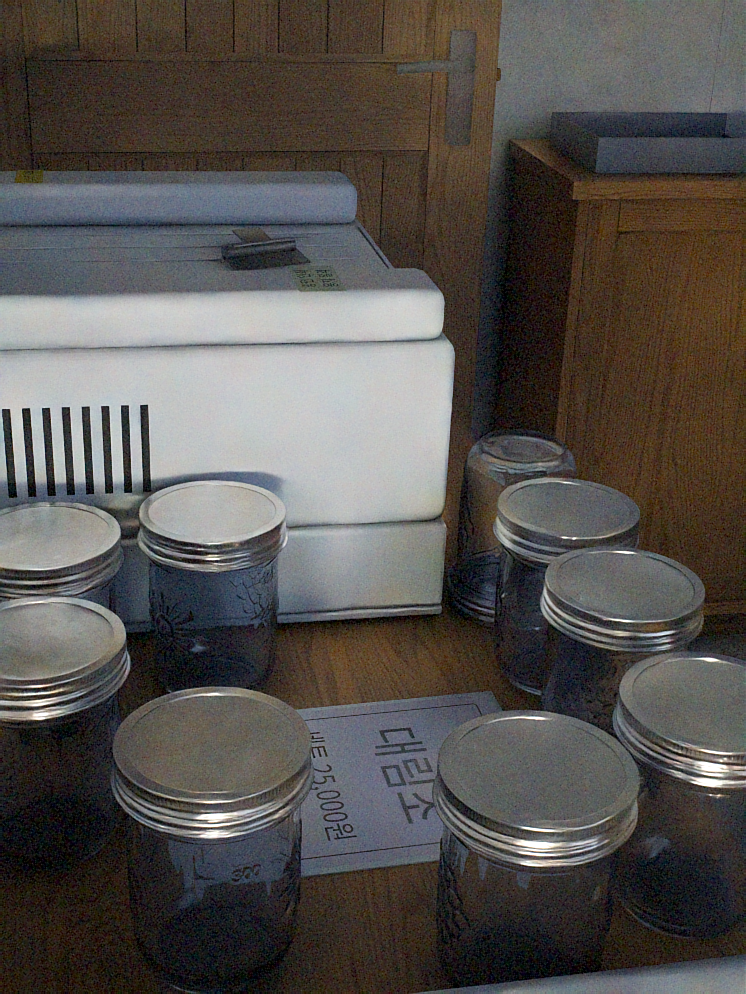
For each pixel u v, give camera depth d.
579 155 2.200
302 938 0.673
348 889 0.707
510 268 2.466
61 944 0.664
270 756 0.604
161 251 1.056
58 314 0.820
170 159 2.175
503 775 0.596
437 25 2.172
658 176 2.129
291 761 0.600
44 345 0.828
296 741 0.615
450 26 2.177
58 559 0.766
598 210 2.121
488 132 2.264
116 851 0.727
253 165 2.208
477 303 2.388
